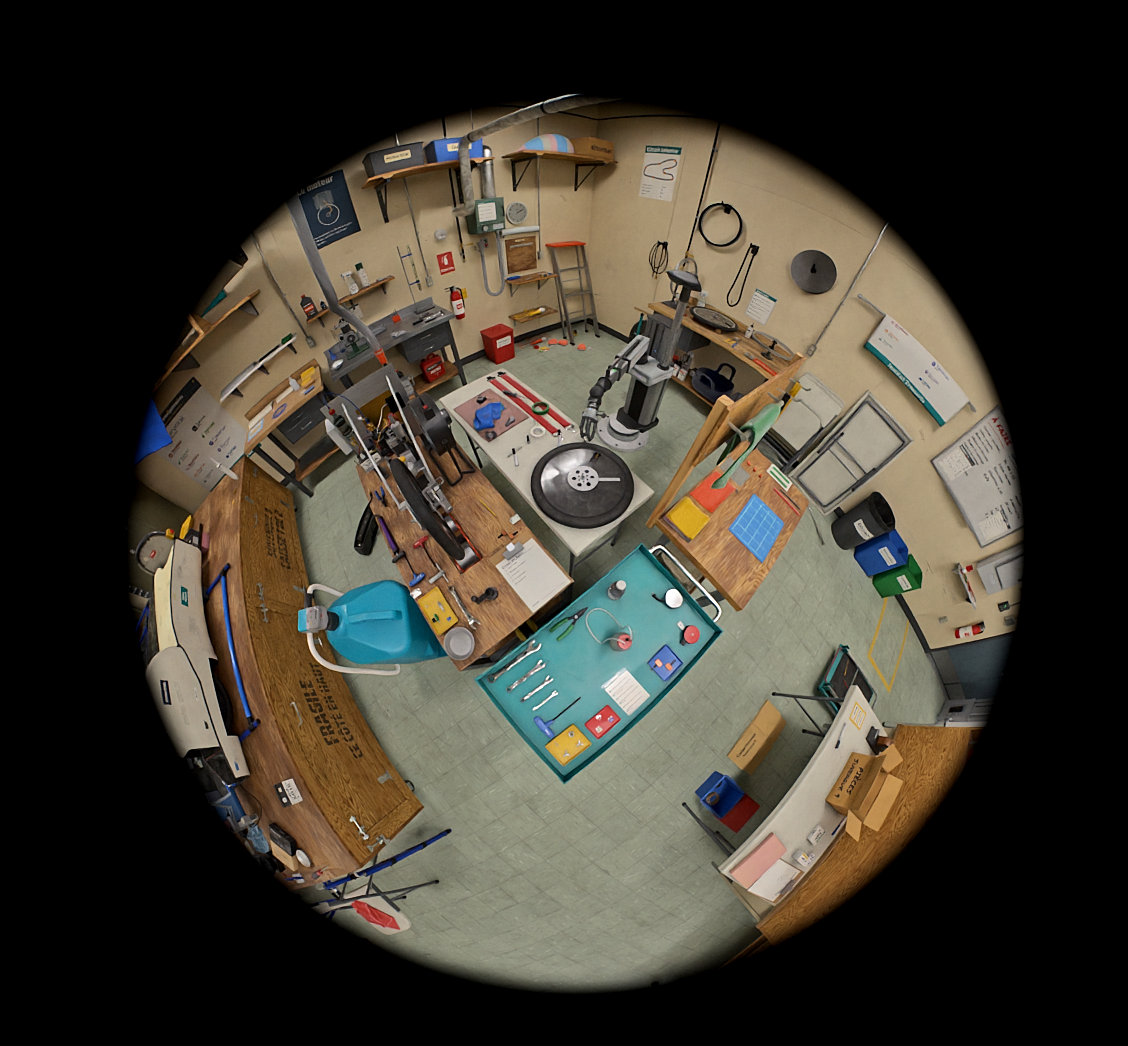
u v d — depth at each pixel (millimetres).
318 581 1715
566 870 1042
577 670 894
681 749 1415
